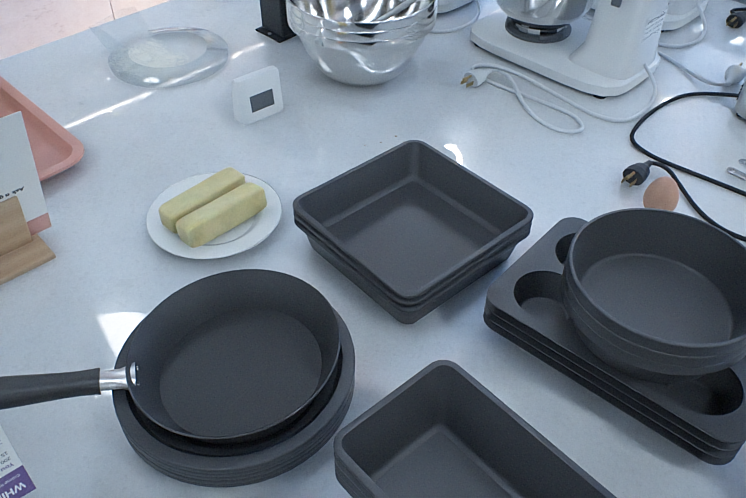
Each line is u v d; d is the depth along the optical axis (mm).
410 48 1094
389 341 770
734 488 647
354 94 1142
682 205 943
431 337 775
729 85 1152
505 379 734
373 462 605
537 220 919
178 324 719
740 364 666
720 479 654
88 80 1168
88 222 909
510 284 740
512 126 1078
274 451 609
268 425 598
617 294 694
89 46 1254
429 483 607
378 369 743
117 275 840
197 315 732
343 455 549
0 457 664
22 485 643
